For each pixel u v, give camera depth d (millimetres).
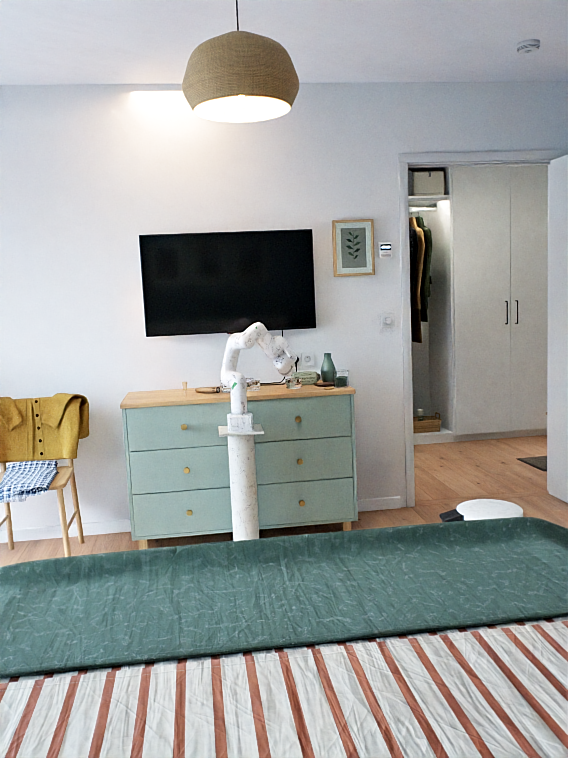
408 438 4137
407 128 3928
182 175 3796
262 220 3883
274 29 3037
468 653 1359
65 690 1293
